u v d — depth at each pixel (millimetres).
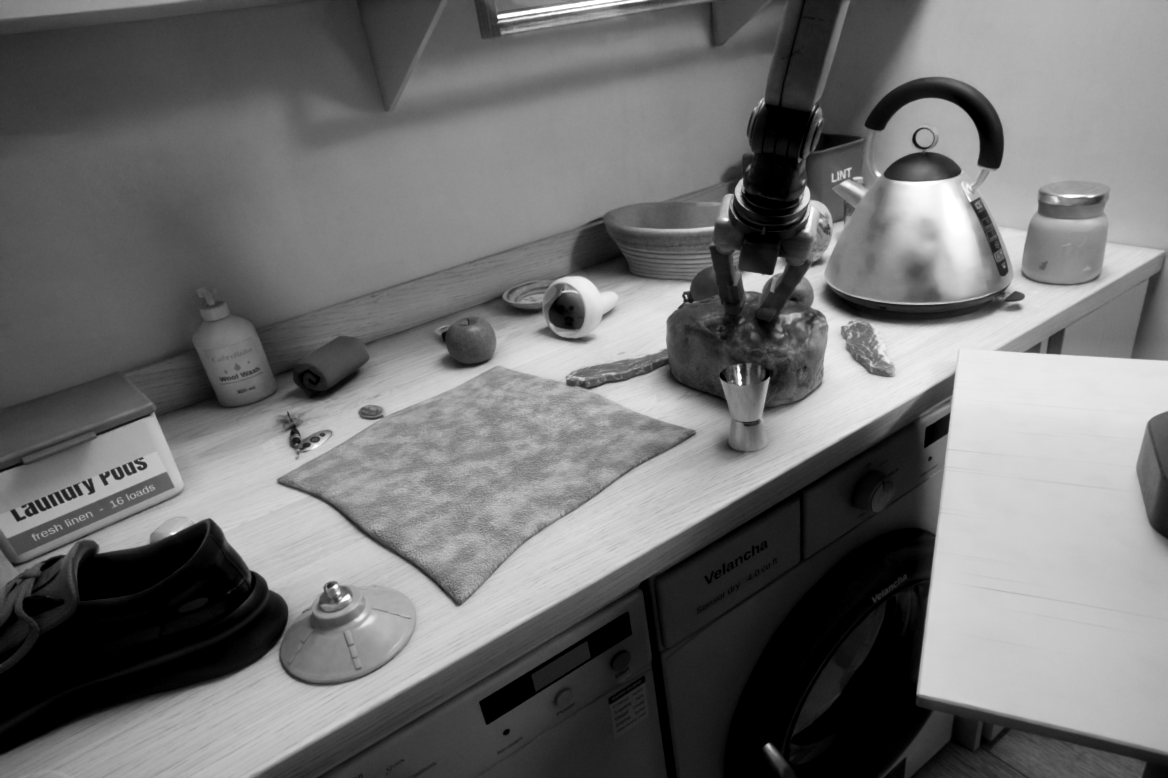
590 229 1286
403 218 1115
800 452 742
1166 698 442
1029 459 655
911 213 931
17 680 534
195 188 950
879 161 1370
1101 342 1058
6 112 825
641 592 735
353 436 873
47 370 925
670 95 1309
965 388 771
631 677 777
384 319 1131
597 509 703
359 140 1042
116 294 939
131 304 952
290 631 596
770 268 696
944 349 891
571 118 1216
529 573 636
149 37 873
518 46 1126
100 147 881
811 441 757
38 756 532
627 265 1293
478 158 1149
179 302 983
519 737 702
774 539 832
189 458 885
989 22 1134
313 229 1047
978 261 928
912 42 1236
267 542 720
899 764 1292
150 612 545
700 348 839
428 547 676
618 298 1163
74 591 525
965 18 1158
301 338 1070
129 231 925
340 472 806
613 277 1249
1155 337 1126
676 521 673
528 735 709
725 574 801
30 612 528
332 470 812
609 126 1261
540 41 1143
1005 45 1129
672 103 1317
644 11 896
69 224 889
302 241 1044
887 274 949
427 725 632
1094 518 580
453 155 1126
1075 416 703
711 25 1309
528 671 679
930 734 1331
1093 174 1105
